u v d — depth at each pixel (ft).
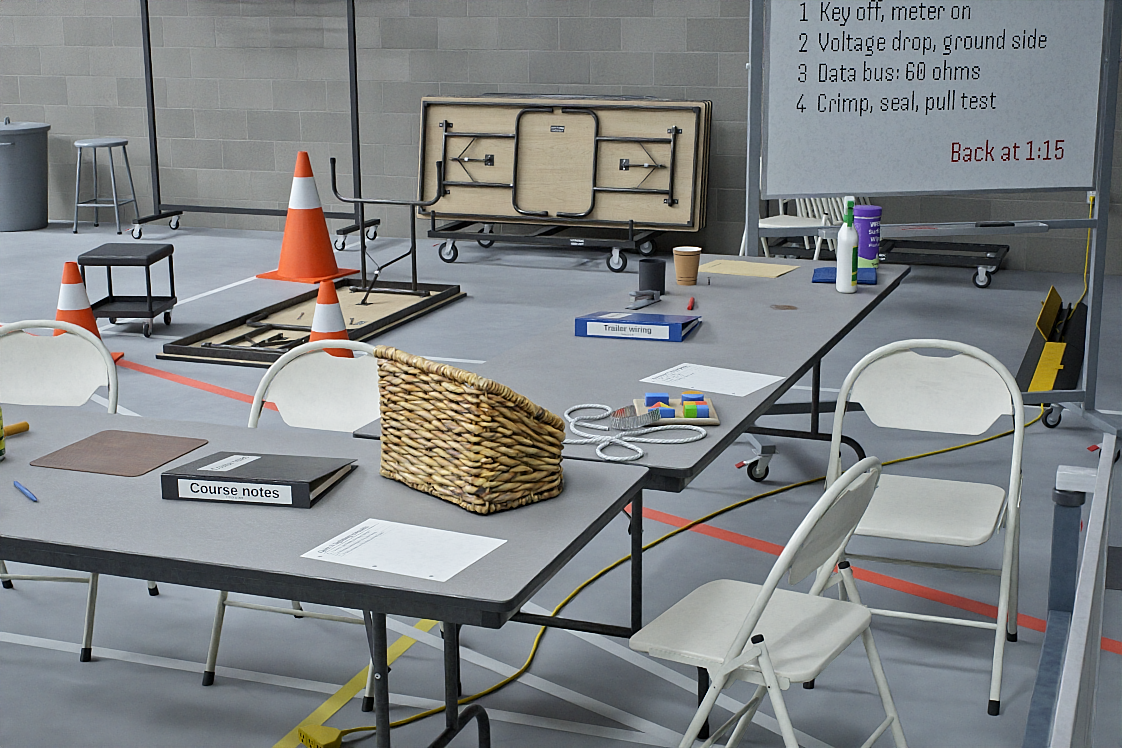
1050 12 18.316
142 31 35.089
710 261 18.107
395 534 9.368
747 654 9.745
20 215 36.660
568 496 10.028
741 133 32.281
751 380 12.823
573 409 11.965
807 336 14.357
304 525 9.539
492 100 32.864
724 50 32.032
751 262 18.005
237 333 25.786
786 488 18.012
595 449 11.011
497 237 31.635
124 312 25.757
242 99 36.006
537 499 9.890
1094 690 5.689
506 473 9.681
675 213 31.700
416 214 33.611
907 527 12.435
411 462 10.132
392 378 10.127
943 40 18.229
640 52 32.631
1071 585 5.223
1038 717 4.502
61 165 38.058
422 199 33.485
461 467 9.709
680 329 14.145
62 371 14.316
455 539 9.277
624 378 12.927
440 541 9.246
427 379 9.856
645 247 32.760
